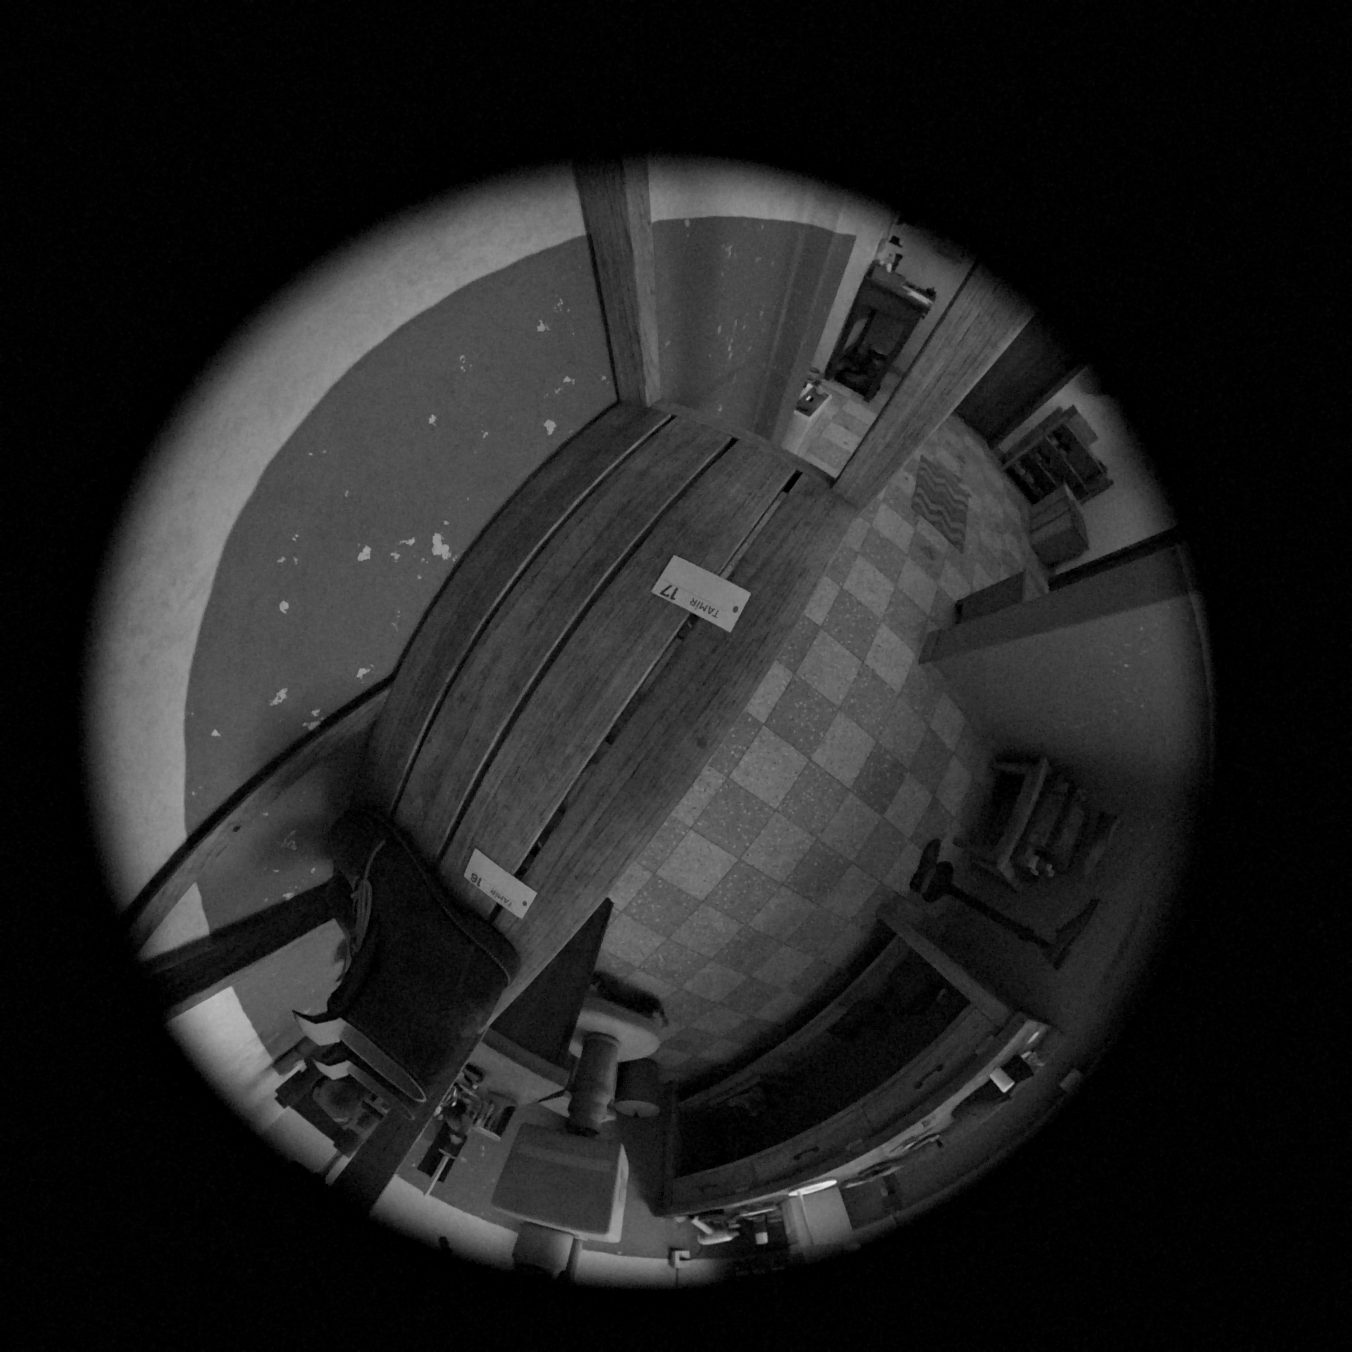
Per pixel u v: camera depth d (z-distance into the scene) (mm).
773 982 1012
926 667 963
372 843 203
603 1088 556
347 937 188
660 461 226
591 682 225
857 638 1024
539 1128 337
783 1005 1001
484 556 236
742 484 219
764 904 1033
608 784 223
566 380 175
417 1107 76
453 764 234
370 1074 74
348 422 76
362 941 132
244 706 105
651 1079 897
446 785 234
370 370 60
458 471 176
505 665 231
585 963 639
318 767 201
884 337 736
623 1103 743
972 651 695
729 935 1038
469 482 194
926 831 973
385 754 241
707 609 218
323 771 209
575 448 233
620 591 225
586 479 231
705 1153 576
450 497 189
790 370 367
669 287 123
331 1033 68
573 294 94
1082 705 357
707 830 1058
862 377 916
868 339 832
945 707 978
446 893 233
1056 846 429
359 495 119
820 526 213
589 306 112
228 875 99
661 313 154
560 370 161
